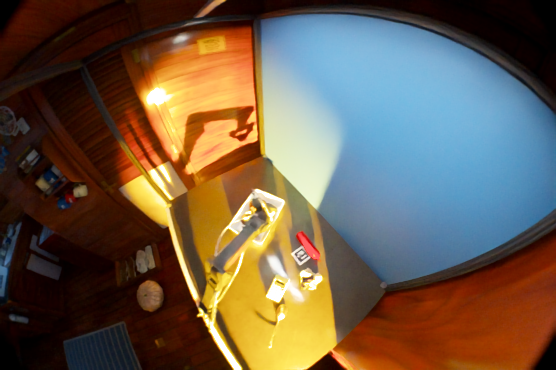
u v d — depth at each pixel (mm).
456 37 113
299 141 858
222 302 672
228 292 709
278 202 1028
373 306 636
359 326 610
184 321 1055
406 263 530
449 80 193
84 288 942
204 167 1332
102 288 1038
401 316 429
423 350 196
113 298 1011
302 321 621
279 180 1198
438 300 320
